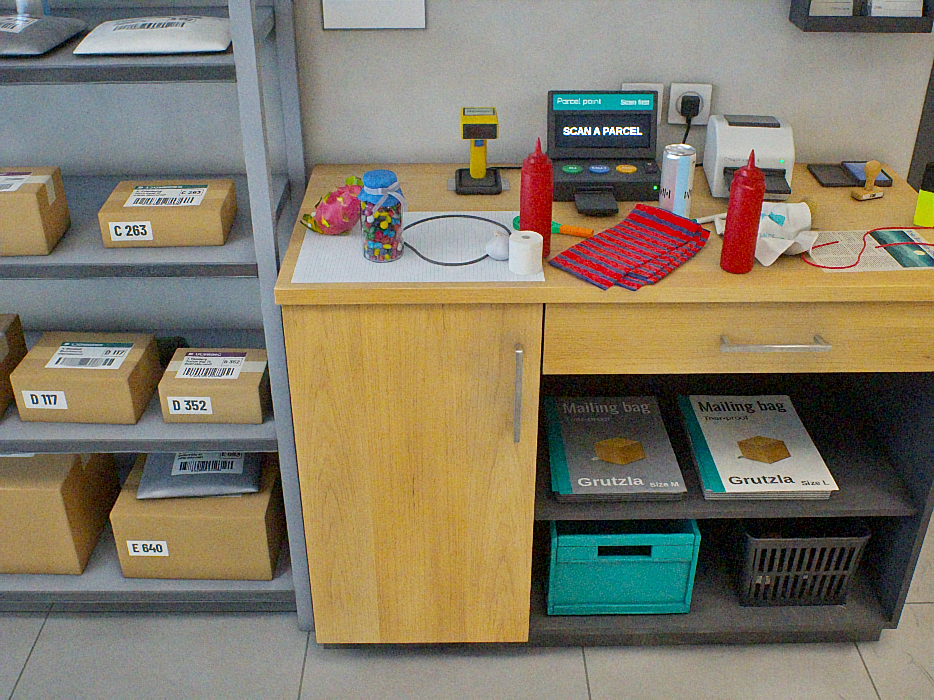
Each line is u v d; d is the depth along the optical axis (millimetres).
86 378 1973
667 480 2011
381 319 1710
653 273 1683
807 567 2264
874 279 1692
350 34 2031
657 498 2002
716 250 1789
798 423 2182
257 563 2185
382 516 1924
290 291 1664
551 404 2246
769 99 2109
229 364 2053
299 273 1709
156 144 2141
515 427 1775
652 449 2101
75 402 2004
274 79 2075
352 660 2173
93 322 2355
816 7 1985
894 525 2097
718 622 2121
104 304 2332
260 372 2026
